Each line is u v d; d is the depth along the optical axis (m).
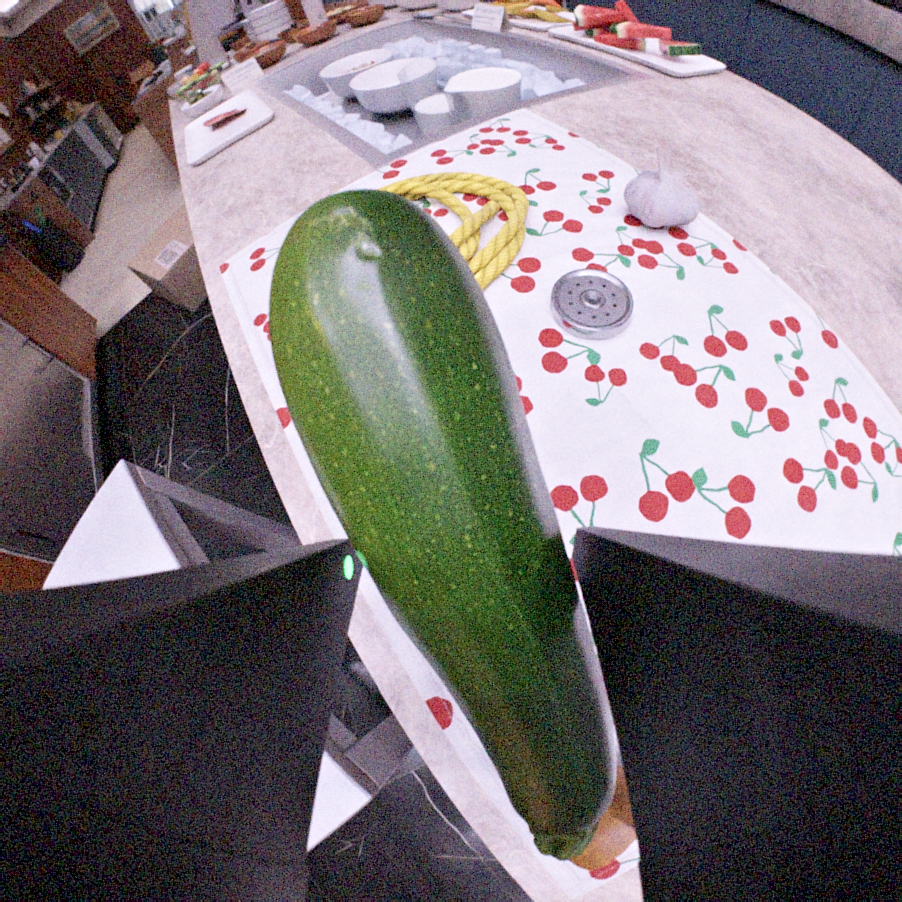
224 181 0.444
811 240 0.265
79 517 1.088
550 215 0.308
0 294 0.974
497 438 0.075
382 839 0.840
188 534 0.289
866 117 0.731
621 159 0.329
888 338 0.220
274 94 0.566
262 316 0.319
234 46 0.979
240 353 0.309
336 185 0.377
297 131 0.461
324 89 0.756
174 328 1.678
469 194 0.333
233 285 0.344
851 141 0.874
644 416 0.235
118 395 1.605
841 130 0.882
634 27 0.394
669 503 0.215
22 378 1.048
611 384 0.246
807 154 0.313
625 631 0.062
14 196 1.628
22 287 1.136
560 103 0.387
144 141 3.407
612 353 0.253
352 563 0.097
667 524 0.211
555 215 0.307
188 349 1.599
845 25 0.506
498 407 0.076
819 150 0.316
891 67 0.488
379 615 0.220
